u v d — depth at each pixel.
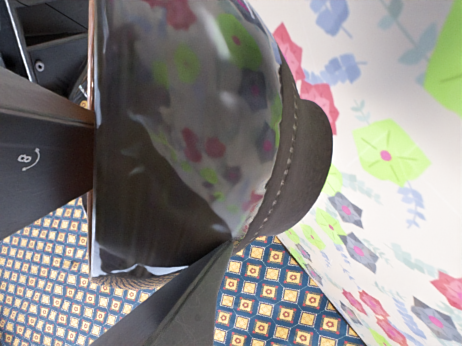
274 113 0.070
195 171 0.063
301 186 0.100
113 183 0.062
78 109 0.059
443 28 0.110
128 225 0.068
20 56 0.181
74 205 0.845
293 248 0.526
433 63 0.121
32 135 0.051
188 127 0.058
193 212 0.069
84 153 0.067
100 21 0.054
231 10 0.061
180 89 0.056
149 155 0.059
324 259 0.409
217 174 0.066
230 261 0.622
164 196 0.064
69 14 0.164
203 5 0.058
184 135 0.059
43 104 0.051
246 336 0.587
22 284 0.890
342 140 0.206
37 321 0.846
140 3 0.054
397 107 0.149
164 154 0.059
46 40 0.165
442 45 0.114
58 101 0.055
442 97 0.126
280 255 0.598
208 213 0.071
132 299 0.716
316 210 0.325
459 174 0.142
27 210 0.075
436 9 0.108
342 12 0.143
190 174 0.063
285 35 0.190
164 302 0.058
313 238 0.394
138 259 0.078
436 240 0.185
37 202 0.074
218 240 0.081
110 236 0.071
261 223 0.092
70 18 0.166
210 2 0.059
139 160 0.059
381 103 0.157
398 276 0.256
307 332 0.557
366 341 0.483
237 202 0.074
